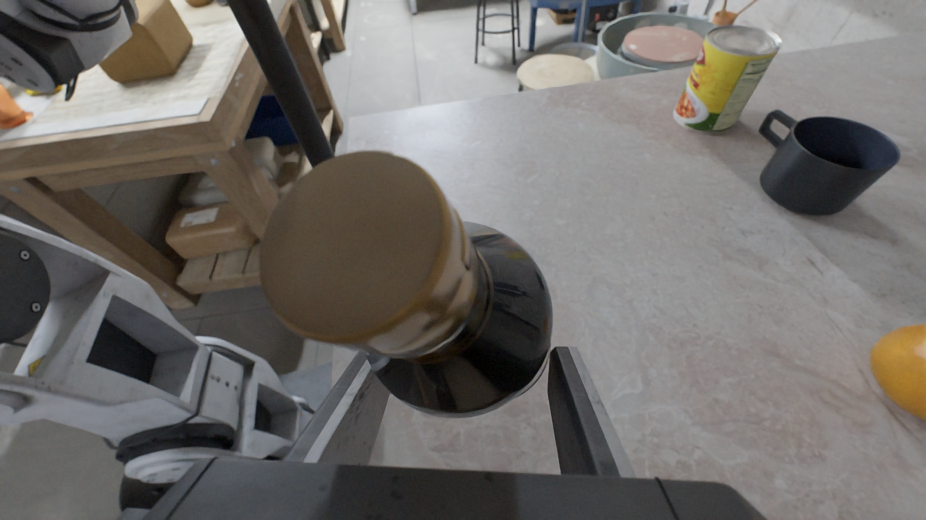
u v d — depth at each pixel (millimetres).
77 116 867
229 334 1362
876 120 470
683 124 488
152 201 1448
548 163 462
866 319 313
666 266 359
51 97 941
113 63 919
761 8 1550
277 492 59
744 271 349
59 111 888
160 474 510
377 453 276
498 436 277
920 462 250
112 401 383
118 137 833
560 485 59
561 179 443
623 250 374
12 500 1077
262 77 1248
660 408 282
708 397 284
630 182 432
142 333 486
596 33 2648
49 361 374
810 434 264
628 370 301
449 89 2315
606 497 57
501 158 475
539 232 395
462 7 3108
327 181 55
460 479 60
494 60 2506
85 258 404
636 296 341
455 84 2347
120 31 355
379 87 2389
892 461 251
